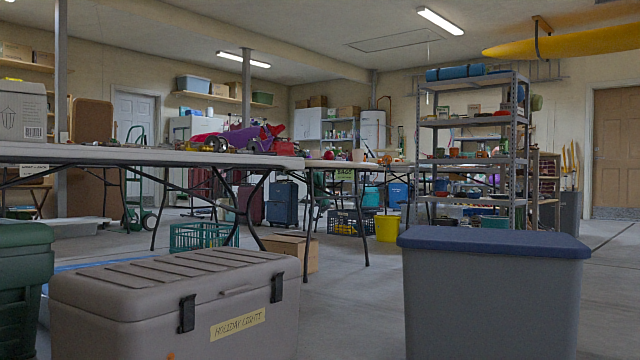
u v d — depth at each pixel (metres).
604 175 7.241
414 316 1.520
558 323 1.382
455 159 4.171
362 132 9.255
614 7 5.775
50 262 1.636
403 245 1.508
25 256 1.572
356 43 7.453
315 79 10.402
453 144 8.187
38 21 6.620
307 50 7.932
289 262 1.506
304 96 10.933
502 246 1.404
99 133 5.383
